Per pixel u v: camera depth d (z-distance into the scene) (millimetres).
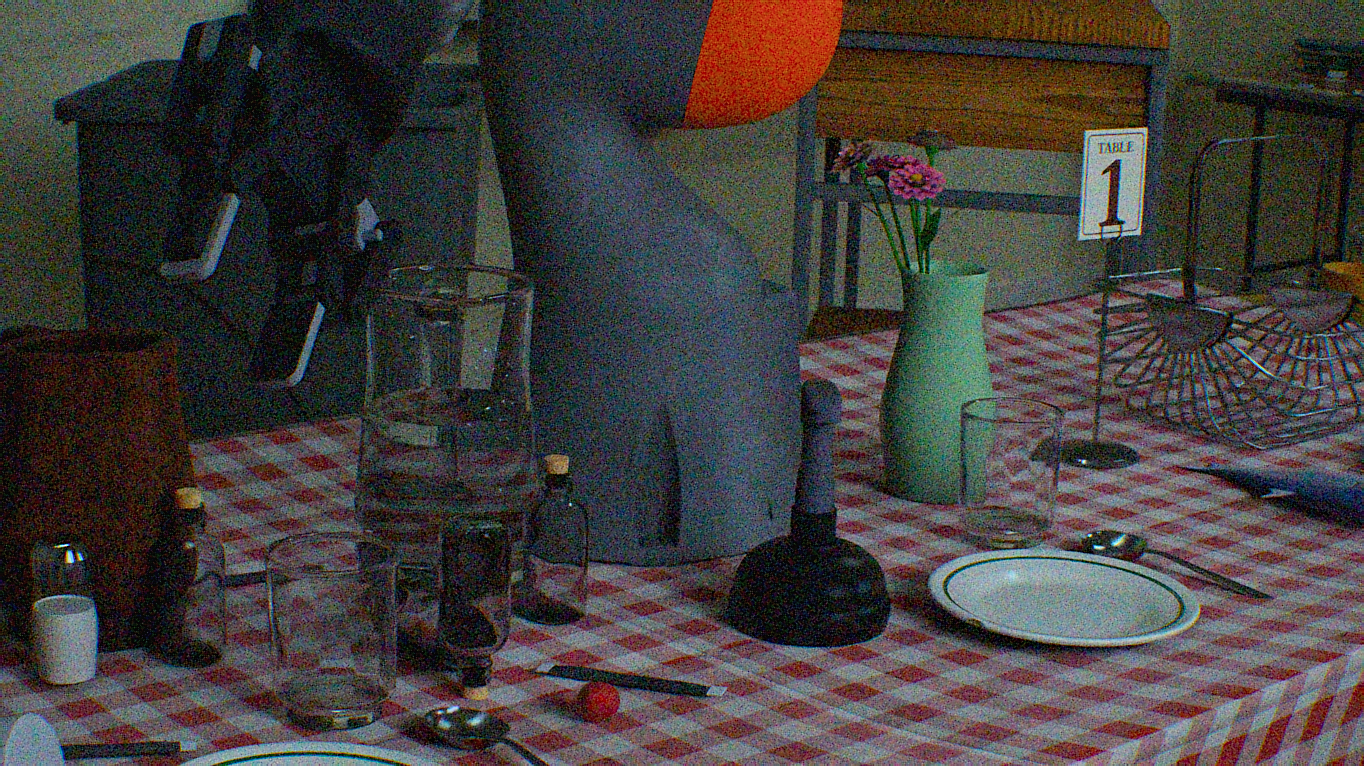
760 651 1354
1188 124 6166
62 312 4092
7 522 1282
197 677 1274
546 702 1262
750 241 5217
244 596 1415
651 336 1506
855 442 1837
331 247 897
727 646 1361
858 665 1336
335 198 902
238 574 1435
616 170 1516
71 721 1199
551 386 1526
